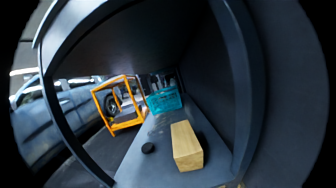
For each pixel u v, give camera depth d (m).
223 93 0.305
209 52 0.306
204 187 0.172
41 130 0.334
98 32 0.124
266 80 0.107
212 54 0.290
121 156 0.633
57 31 0.071
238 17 0.068
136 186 0.219
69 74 0.199
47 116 0.461
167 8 0.133
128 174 0.277
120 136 1.004
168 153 0.363
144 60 0.511
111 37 0.165
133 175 0.271
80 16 0.071
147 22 0.165
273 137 0.098
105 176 0.216
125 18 0.124
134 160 0.359
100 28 0.116
